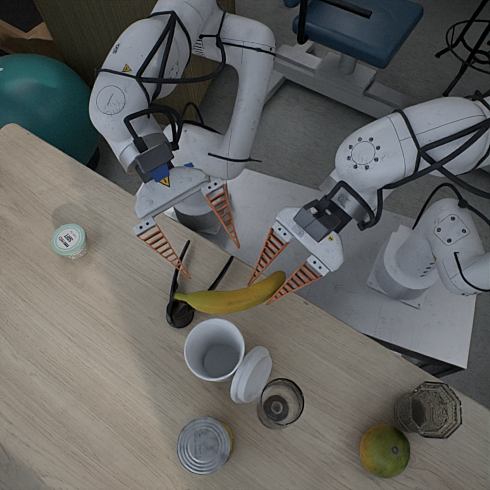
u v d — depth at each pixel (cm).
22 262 75.3
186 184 53.6
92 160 175.7
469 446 59.7
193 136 68.8
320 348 67.4
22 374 65.4
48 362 66.4
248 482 58.1
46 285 73.0
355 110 193.5
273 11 232.6
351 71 177.1
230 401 63.5
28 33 179.3
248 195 97.0
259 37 59.4
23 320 69.9
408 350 79.8
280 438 61.0
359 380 64.9
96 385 64.7
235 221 93.5
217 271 74.1
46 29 183.1
